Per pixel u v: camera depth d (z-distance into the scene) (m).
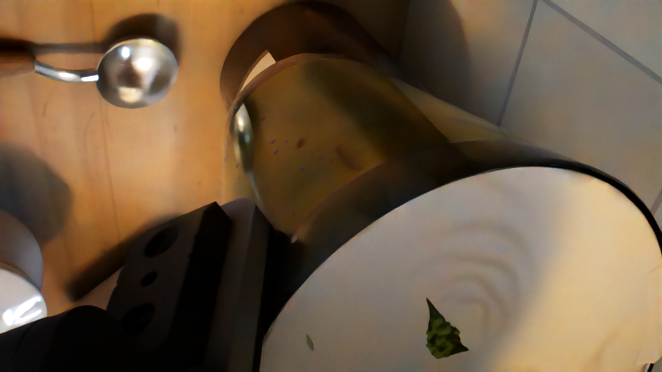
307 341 0.089
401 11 0.401
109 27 0.294
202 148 0.363
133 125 0.328
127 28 0.300
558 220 0.103
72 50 0.288
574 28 0.289
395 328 0.094
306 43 0.317
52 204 0.319
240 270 0.086
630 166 0.269
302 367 0.089
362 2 0.380
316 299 0.088
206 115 0.353
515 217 0.100
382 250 0.091
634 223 0.111
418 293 0.094
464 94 0.364
